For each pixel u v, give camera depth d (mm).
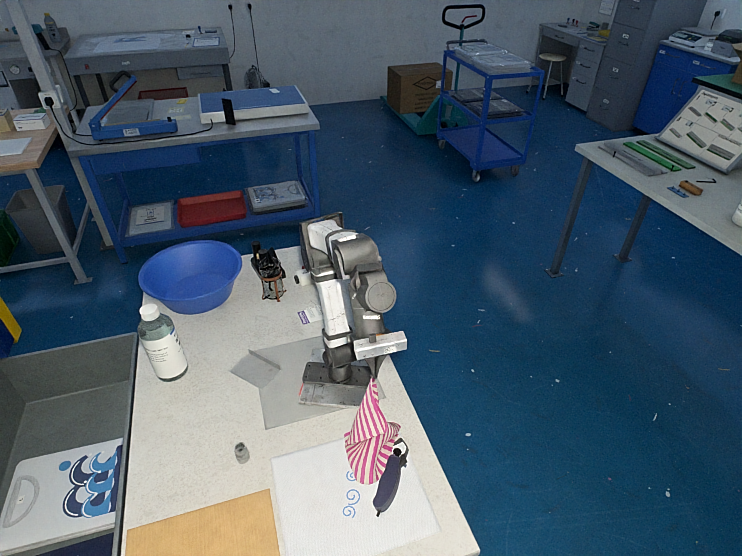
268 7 4795
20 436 1596
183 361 1277
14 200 3005
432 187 3938
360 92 5629
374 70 5525
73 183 3927
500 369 2394
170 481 1059
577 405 2224
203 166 4205
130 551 938
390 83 5142
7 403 1583
